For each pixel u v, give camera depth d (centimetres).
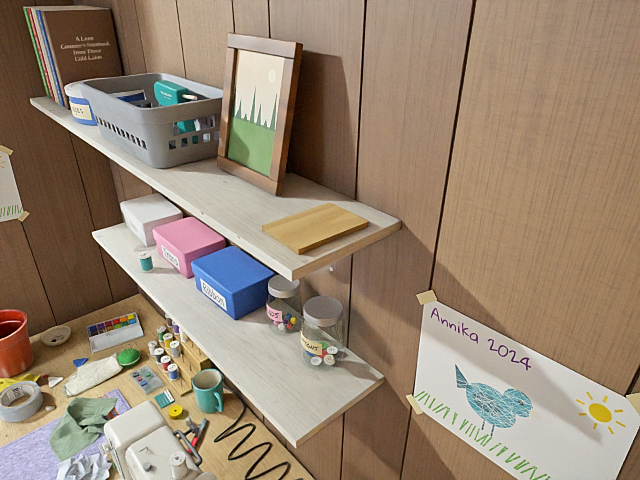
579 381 52.1
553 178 47.1
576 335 50.7
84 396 135.8
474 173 53.7
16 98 132.4
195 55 91.9
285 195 71.8
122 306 173.1
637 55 38.6
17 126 135.1
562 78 43.4
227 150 79.4
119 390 137.9
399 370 76.0
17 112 133.8
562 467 57.7
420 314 68.0
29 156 140.1
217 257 99.8
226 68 75.4
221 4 79.9
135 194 147.5
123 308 172.1
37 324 161.0
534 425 58.8
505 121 48.9
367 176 66.9
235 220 64.2
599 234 45.5
